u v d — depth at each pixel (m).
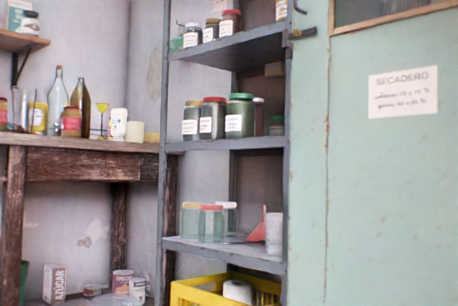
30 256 2.169
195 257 2.046
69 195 2.306
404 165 0.898
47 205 2.229
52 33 2.260
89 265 2.373
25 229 2.155
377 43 0.953
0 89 2.090
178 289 1.571
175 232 2.124
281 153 1.706
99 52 2.433
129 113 2.508
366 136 0.960
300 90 1.088
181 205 2.137
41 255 2.204
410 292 0.877
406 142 0.897
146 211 2.342
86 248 2.362
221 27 1.492
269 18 1.795
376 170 0.940
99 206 2.418
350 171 0.984
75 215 2.326
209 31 1.561
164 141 1.614
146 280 2.312
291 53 1.116
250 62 1.719
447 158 0.840
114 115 1.969
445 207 0.838
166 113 1.655
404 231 0.891
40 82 2.215
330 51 1.036
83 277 2.350
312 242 1.042
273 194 1.735
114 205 2.427
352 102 0.989
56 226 2.257
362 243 0.955
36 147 1.696
